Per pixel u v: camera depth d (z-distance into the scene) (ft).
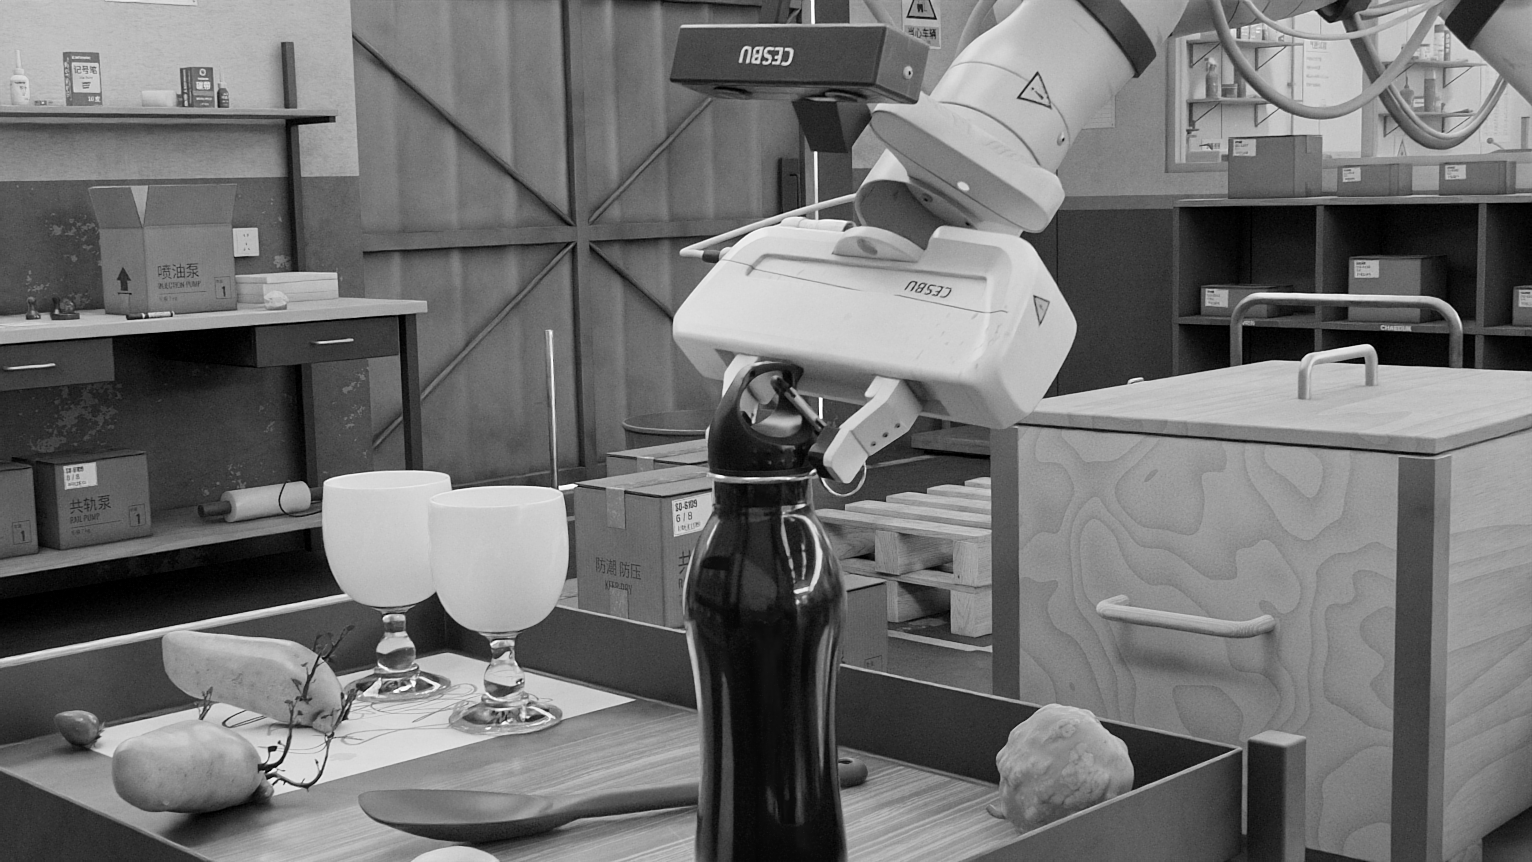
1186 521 4.738
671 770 3.743
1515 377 5.496
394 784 3.704
